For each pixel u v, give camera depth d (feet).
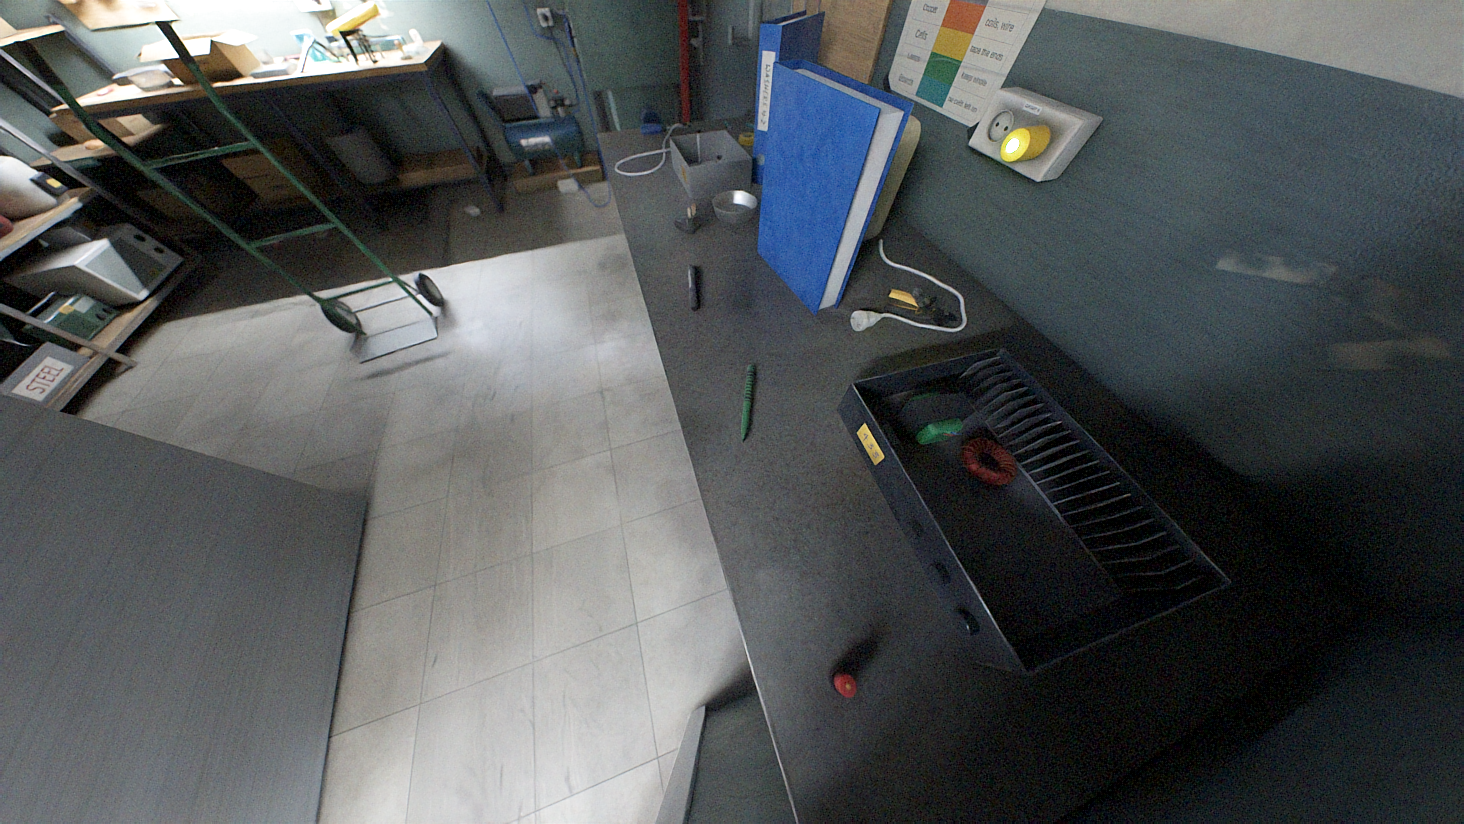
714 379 1.683
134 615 2.118
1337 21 0.888
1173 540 1.074
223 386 5.130
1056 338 1.813
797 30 2.207
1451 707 0.732
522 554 3.753
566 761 2.825
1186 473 1.394
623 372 5.233
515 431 4.646
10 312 4.334
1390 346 0.952
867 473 1.400
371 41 5.994
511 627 3.366
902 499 1.217
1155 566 1.082
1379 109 0.871
